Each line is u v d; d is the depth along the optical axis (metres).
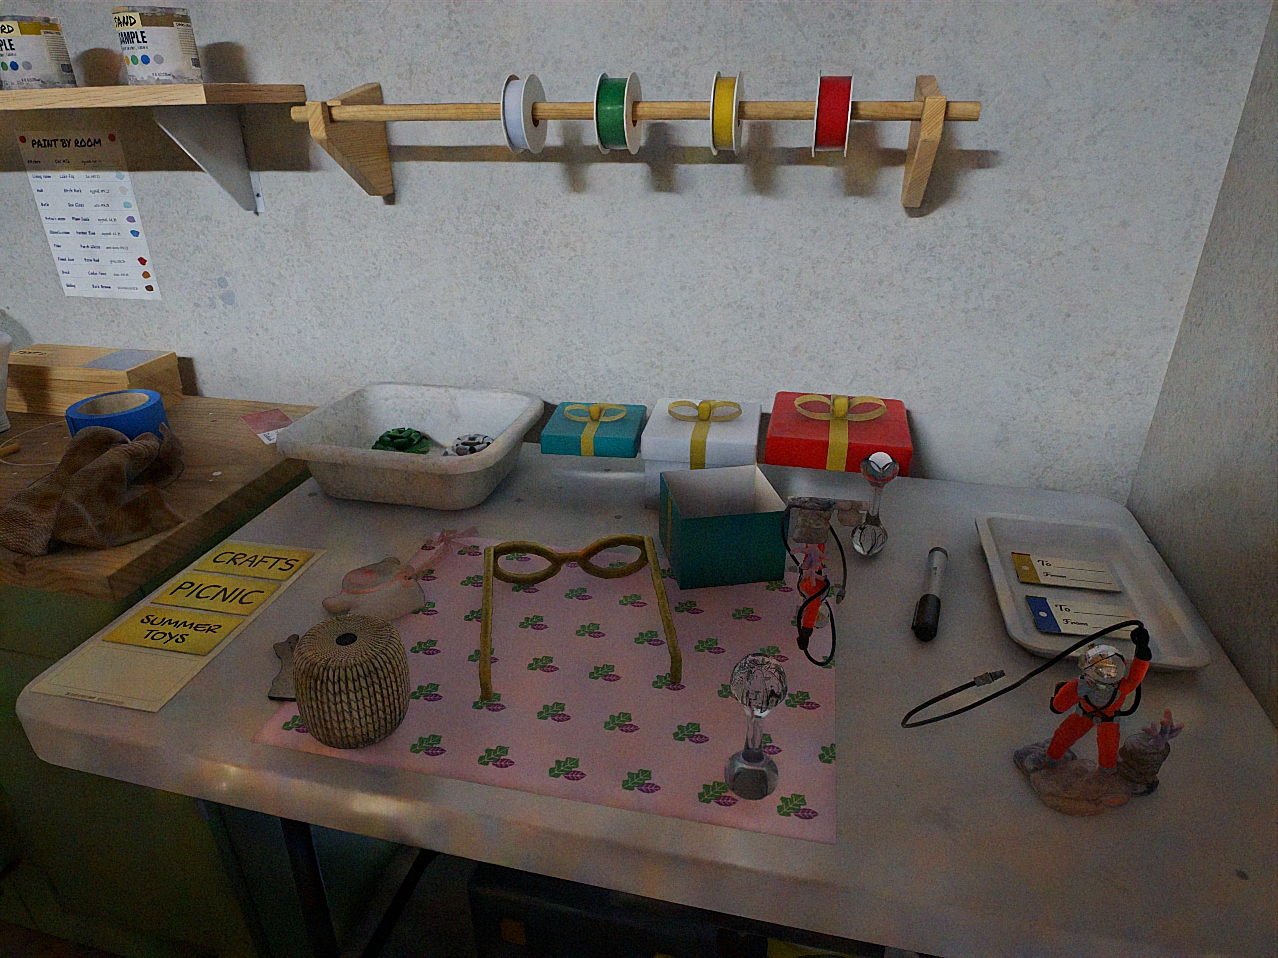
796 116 0.709
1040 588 0.703
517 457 0.940
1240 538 0.652
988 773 0.515
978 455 0.913
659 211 0.876
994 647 0.633
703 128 0.828
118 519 0.765
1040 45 0.727
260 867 0.969
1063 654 0.458
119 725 0.559
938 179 0.797
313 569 0.745
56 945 1.168
